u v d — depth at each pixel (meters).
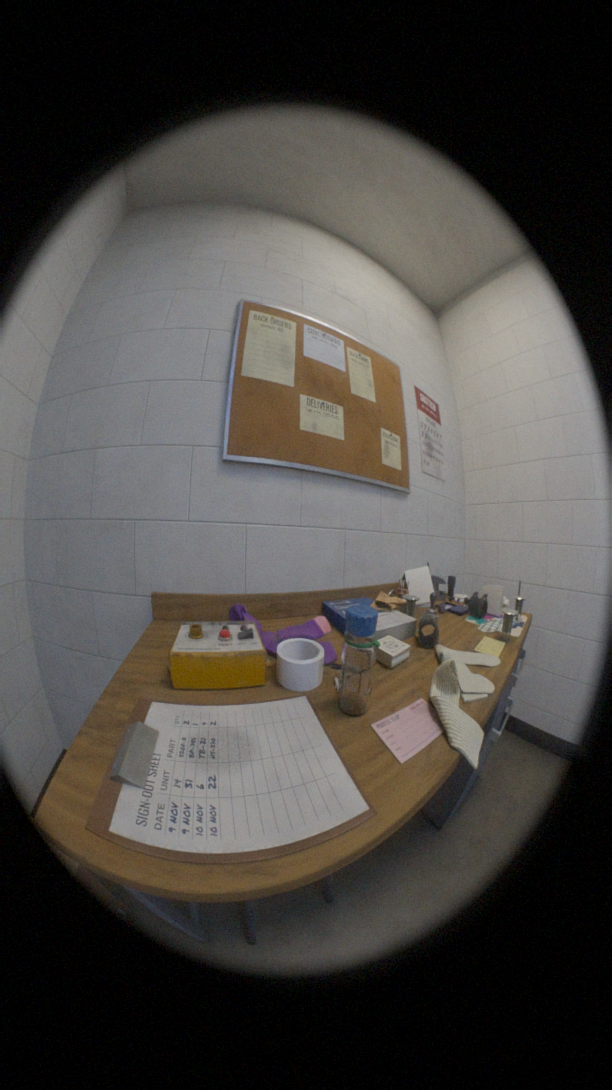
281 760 0.213
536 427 0.550
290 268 0.727
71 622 0.489
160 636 0.493
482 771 0.496
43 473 0.423
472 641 0.436
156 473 0.606
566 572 0.389
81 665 0.497
